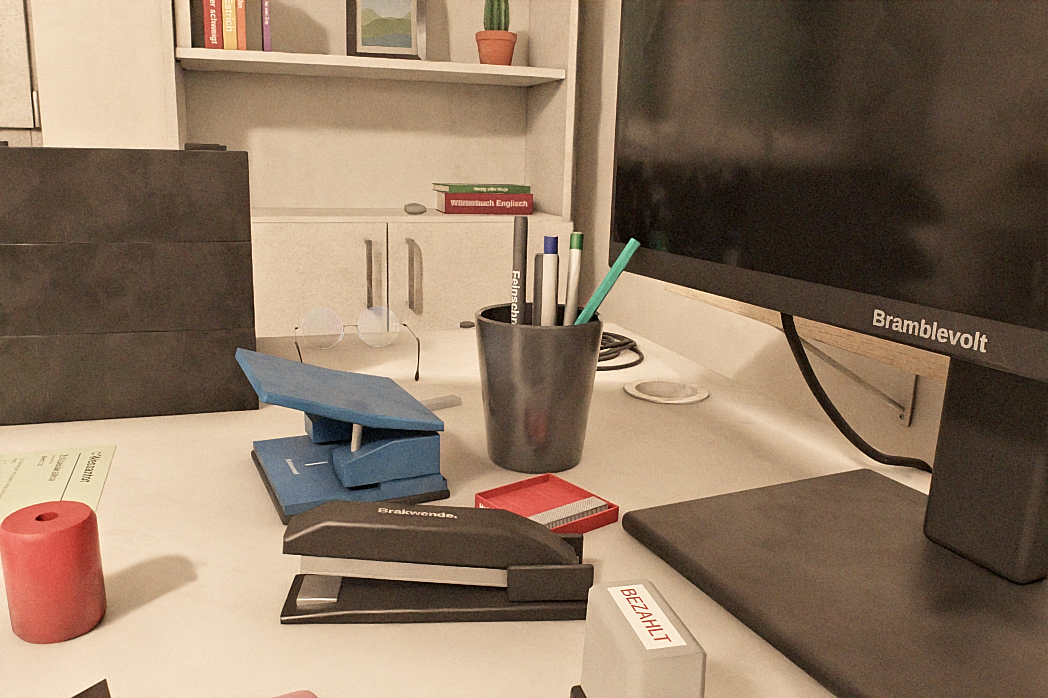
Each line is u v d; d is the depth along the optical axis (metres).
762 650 0.344
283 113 1.768
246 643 0.339
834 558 0.402
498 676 0.323
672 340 1.618
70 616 0.333
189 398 0.628
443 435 0.600
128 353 0.606
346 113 1.810
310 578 0.378
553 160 1.783
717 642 0.350
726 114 0.458
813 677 0.322
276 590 0.381
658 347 0.902
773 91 0.422
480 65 1.632
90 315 0.591
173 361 0.618
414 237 1.639
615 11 1.785
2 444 0.555
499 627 0.357
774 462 0.564
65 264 0.578
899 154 0.354
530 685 0.318
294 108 1.773
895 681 0.305
